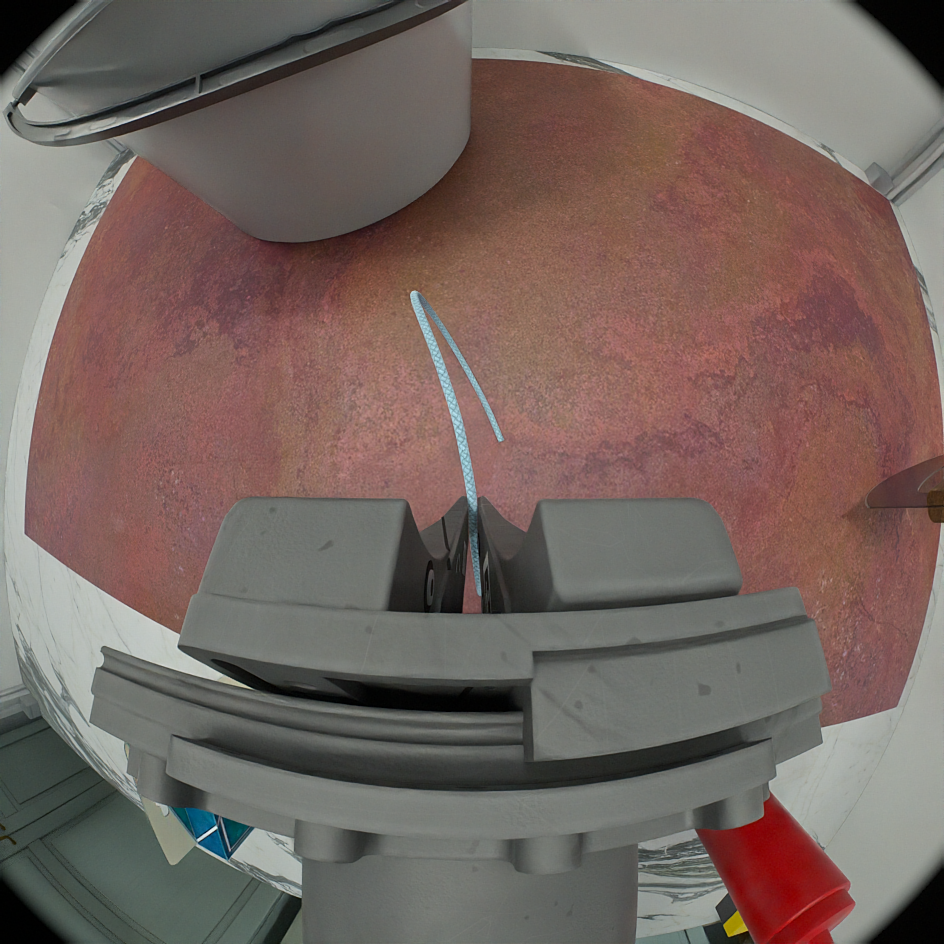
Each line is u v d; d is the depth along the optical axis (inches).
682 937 18.89
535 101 9.39
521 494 8.88
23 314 10.62
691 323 8.66
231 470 9.61
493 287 9.16
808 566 8.02
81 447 10.45
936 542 7.25
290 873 8.95
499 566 2.98
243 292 9.89
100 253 11.11
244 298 9.87
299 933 19.14
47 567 10.60
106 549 10.08
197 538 9.64
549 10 7.25
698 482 8.49
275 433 9.52
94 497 10.24
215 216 10.28
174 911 13.77
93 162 10.71
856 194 8.01
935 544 7.25
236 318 9.86
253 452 9.56
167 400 9.99
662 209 8.84
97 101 2.29
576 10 6.98
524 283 9.10
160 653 9.71
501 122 9.44
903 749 5.86
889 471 7.75
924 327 7.55
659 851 7.89
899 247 7.71
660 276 8.78
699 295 8.66
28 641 10.84
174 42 1.97
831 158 8.17
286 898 24.02
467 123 8.35
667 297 8.74
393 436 9.21
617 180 9.00
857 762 7.10
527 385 8.98
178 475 9.81
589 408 8.82
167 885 16.81
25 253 9.18
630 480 8.66
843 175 8.08
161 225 10.63
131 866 16.29
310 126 5.24
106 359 10.50
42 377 11.16
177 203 10.63
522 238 9.16
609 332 8.85
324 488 9.32
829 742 7.45
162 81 2.65
